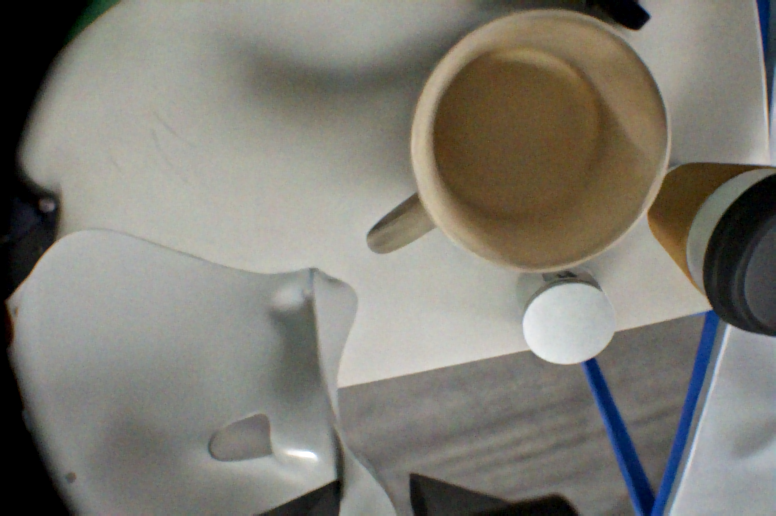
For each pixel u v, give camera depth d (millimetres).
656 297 251
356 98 214
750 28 189
